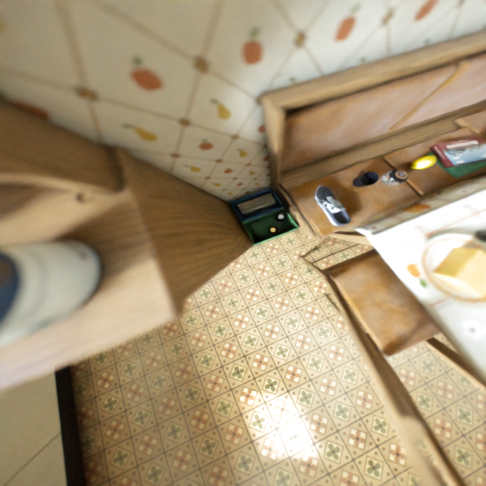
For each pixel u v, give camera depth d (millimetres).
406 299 537
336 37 244
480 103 823
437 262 314
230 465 716
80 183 198
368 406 772
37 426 656
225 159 469
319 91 284
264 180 800
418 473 158
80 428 768
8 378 175
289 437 742
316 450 726
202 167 465
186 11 163
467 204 360
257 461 719
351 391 792
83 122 229
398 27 265
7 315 136
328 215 624
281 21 200
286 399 787
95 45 162
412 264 319
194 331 890
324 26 223
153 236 234
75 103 203
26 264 156
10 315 138
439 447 285
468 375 415
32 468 604
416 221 350
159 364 844
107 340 185
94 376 833
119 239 225
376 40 274
